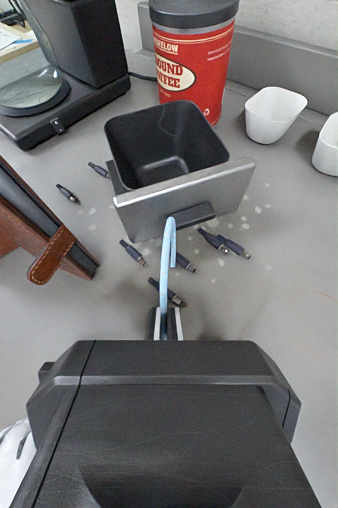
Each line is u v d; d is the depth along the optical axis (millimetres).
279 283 219
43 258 148
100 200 285
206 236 241
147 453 62
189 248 244
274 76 350
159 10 222
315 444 161
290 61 323
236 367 90
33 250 197
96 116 376
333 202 261
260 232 248
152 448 63
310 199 265
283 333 197
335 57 288
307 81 325
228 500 51
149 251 245
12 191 117
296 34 313
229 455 62
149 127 266
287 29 316
